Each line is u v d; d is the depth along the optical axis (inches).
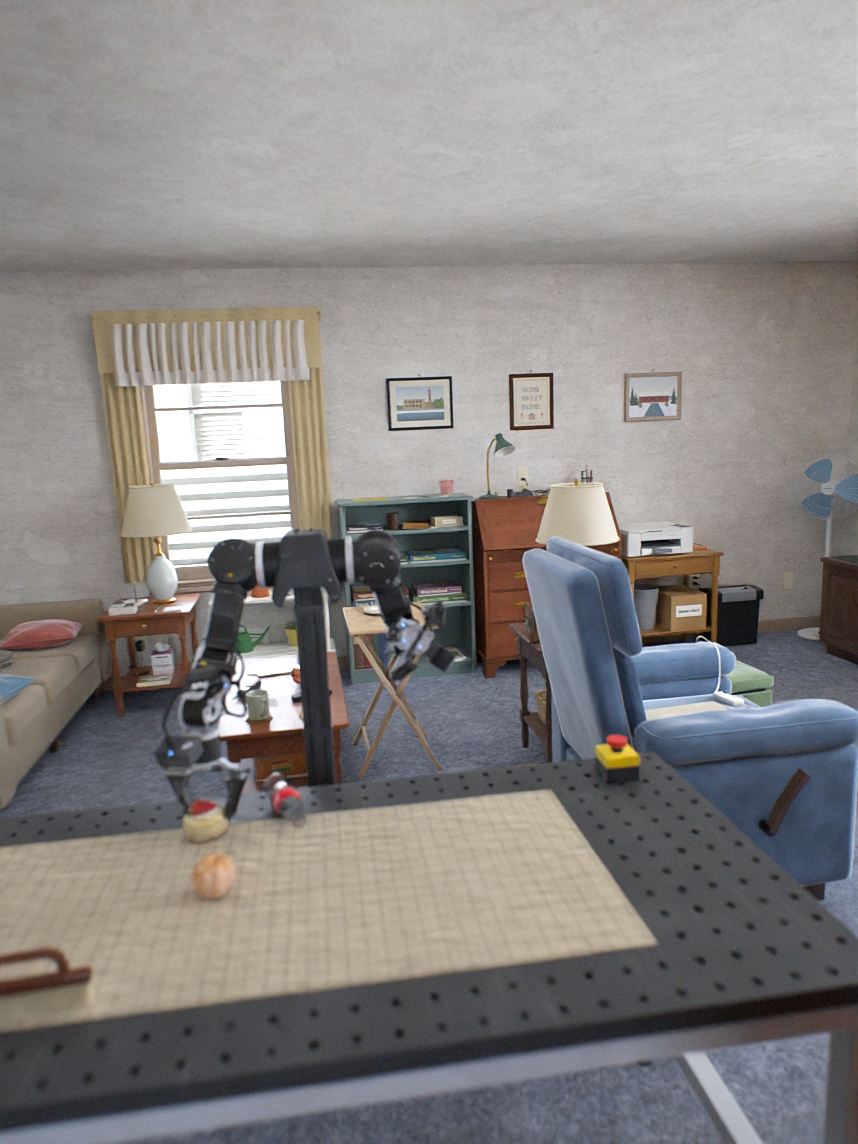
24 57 76.22
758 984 38.37
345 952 41.63
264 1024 36.78
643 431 193.01
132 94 85.21
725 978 38.42
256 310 170.89
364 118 94.41
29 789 131.16
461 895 46.30
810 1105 63.93
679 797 57.31
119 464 173.38
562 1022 36.05
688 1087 66.20
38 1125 33.10
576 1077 67.75
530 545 175.38
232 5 68.87
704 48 80.73
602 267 184.26
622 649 86.56
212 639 63.10
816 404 198.99
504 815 55.74
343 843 52.89
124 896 47.80
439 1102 65.85
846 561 176.91
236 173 111.46
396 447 184.13
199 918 45.22
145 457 173.94
